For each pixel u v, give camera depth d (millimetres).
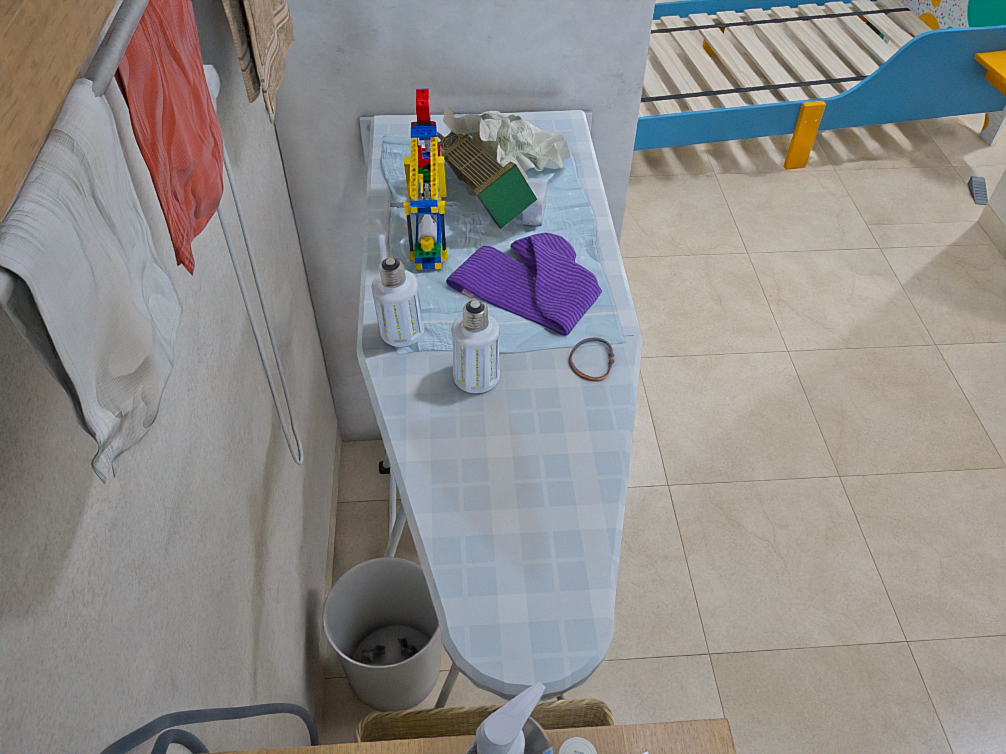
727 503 1893
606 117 1404
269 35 1009
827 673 1634
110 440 485
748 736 1553
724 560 1797
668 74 2811
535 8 1259
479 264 1036
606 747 668
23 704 523
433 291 1022
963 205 2648
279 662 1240
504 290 1018
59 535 579
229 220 1068
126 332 472
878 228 2565
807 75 2811
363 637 1659
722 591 1748
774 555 1806
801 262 2455
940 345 2234
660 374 2154
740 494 1910
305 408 1547
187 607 840
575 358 950
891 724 1570
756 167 2775
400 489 835
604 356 953
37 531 550
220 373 996
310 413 1598
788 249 2494
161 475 783
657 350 2210
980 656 1660
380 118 1281
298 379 1491
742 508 1885
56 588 572
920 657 1658
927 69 2615
